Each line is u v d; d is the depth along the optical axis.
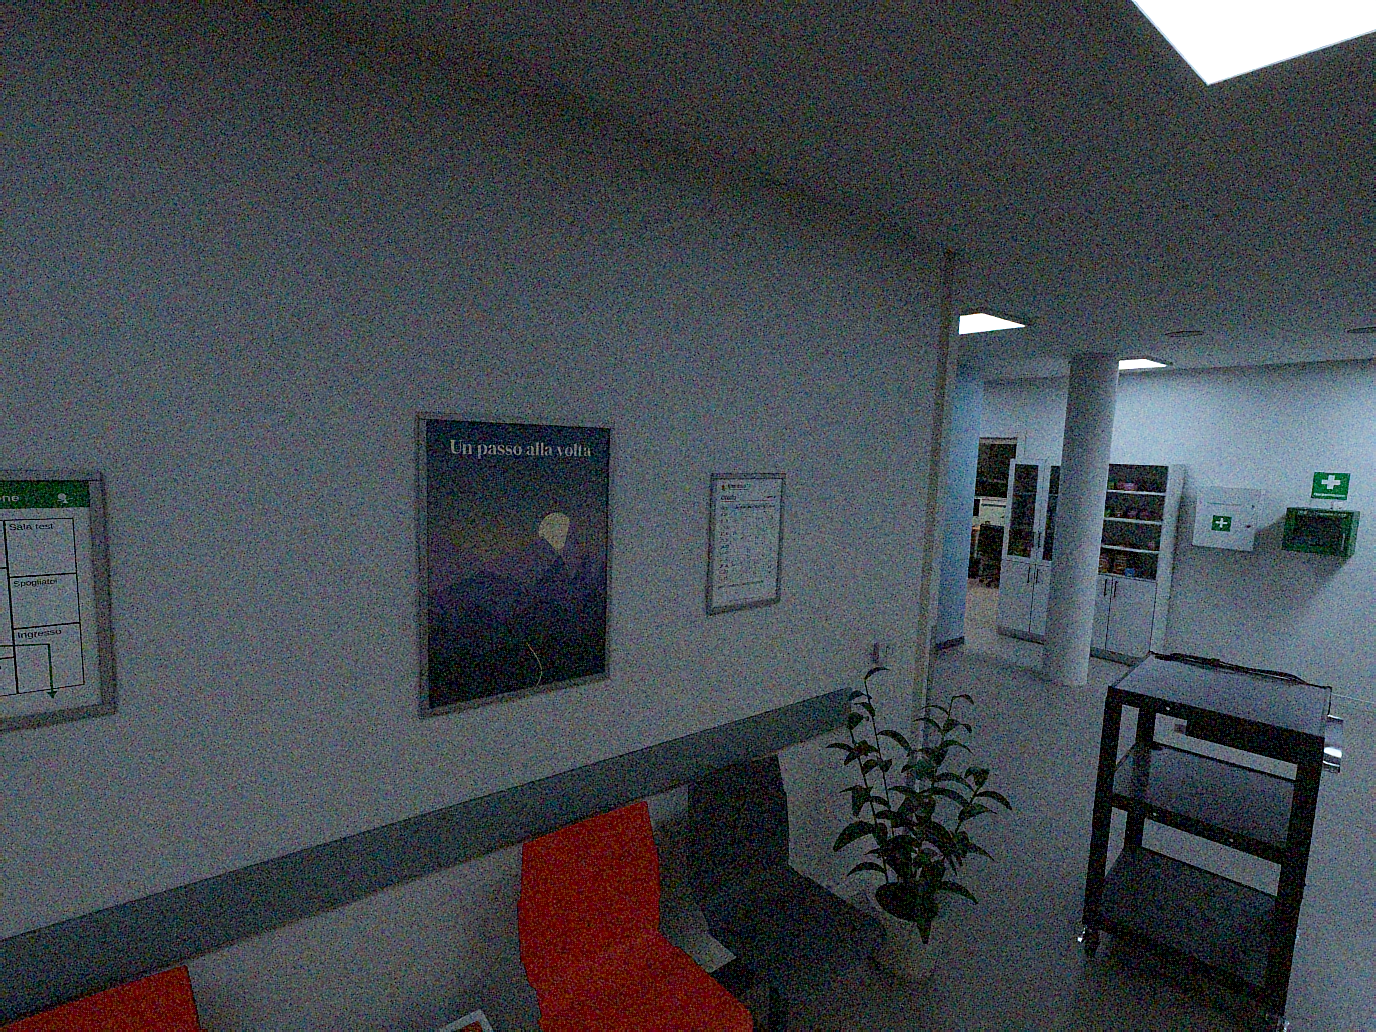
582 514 1.867
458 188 1.577
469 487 1.664
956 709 5.004
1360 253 2.666
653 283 1.933
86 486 1.229
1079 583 5.525
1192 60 1.384
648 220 1.900
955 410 6.233
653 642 2.075
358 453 1.507
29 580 1.197
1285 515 5.591
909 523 2.838
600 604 1.935
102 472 1.245
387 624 1.586
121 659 1.292
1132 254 2.778
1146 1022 2.265
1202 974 2.275
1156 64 1.446
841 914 2.069
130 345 1.250
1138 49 1.396
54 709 1.236
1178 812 2.325
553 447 1.791
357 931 1.621
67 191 1.177
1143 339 4.693
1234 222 2.372
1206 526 5.876
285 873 1.493
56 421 1.200
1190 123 1.692
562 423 1.793
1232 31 1.288
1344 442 5.297
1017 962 2.515
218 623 1.381
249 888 1.453
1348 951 2.631
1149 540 6.341
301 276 1.404
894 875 2.609
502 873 1.843
